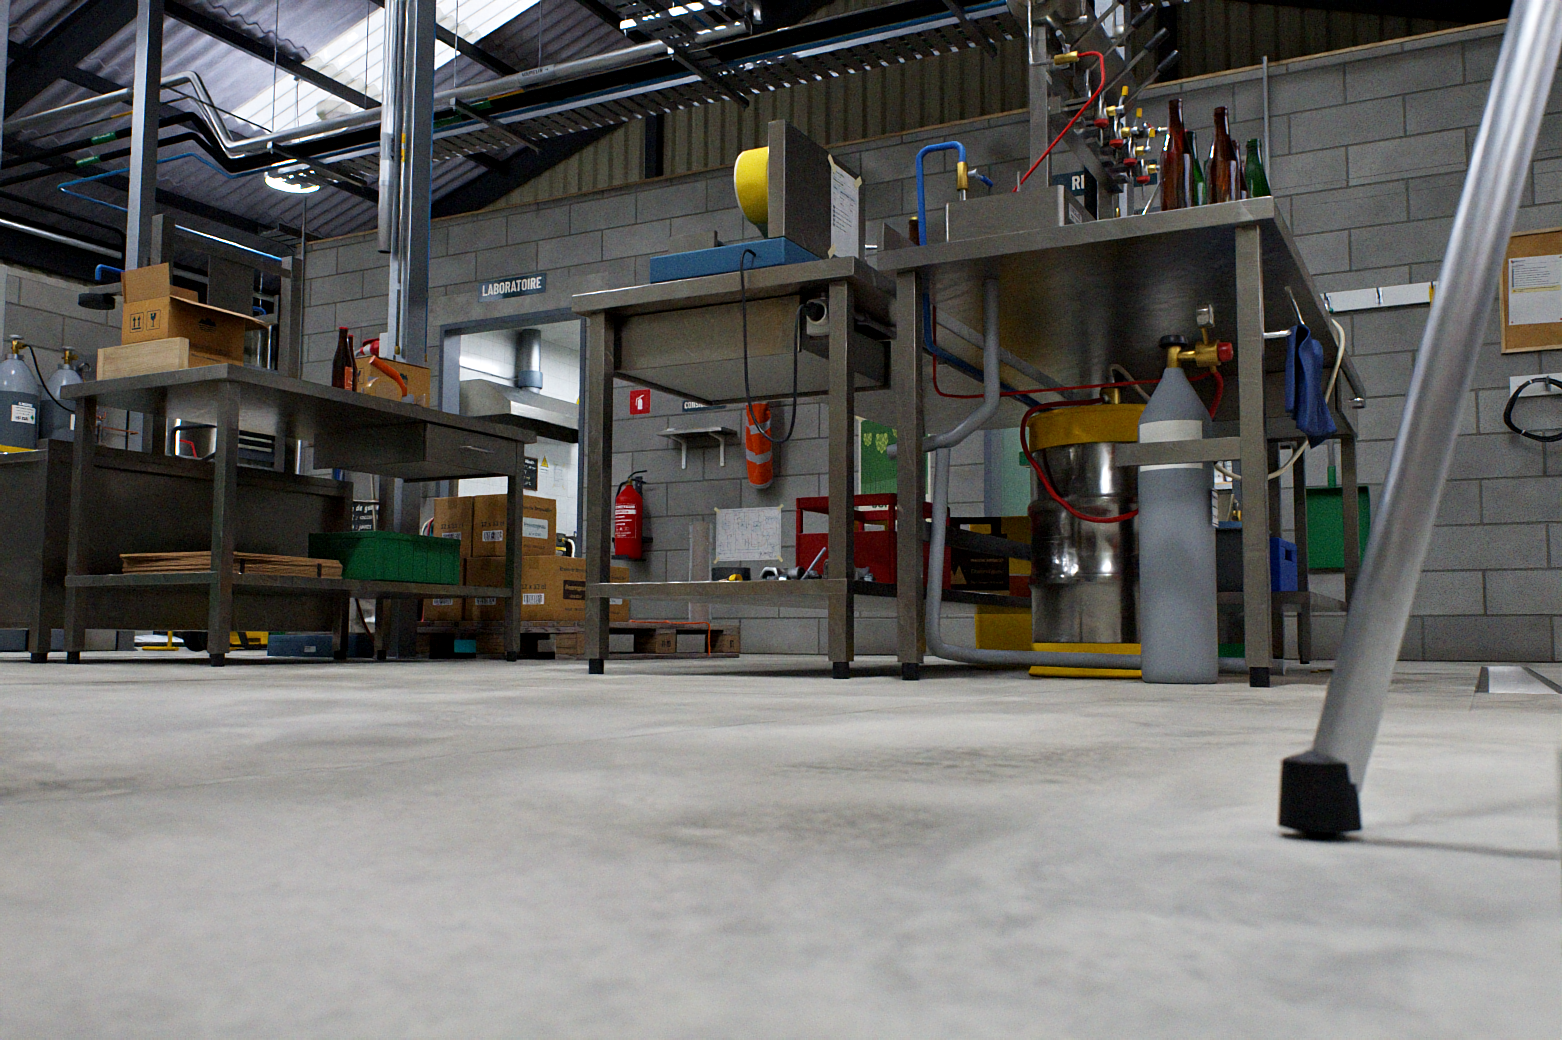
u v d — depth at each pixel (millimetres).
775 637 7438
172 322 3764
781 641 7418
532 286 8439
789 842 502
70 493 3958
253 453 15752
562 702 1612
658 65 7273
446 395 8748
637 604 7884
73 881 414
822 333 2807
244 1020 265
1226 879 428
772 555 7486
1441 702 1739
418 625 5176
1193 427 2481
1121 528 2812
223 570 3517
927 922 360
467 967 308
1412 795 669
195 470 4299
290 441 4659
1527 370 5815
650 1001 280
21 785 681
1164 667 2458
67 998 280
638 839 508
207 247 4387
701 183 7905
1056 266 2609
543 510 5236
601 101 7757
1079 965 313
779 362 2985
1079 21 3020
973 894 401
